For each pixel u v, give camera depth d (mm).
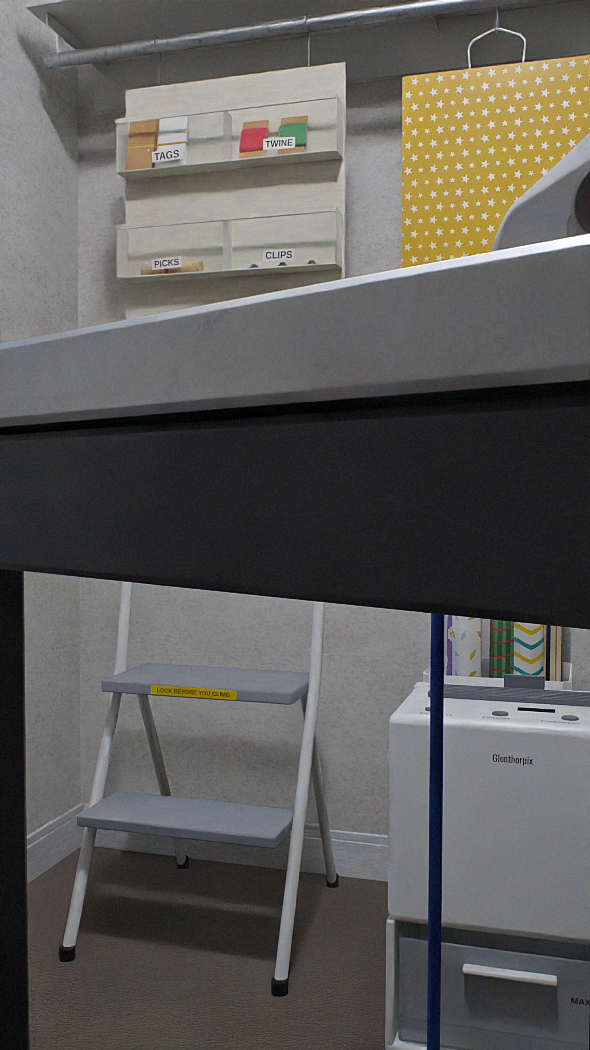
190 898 1881
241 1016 1455
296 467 135
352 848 1983
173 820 1613
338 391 129
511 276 111
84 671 2162
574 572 108
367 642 1974
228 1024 1433
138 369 156
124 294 2106
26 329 1943
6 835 229
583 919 1222
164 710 2109
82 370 166
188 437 150
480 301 113
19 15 1900
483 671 1836
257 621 2041
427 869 1278
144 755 2126
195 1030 1416
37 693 1999
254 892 1911
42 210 1993
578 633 1854
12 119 1884
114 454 163
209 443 147
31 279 1958
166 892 1909
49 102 2012
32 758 1983
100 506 166
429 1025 466
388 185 1932
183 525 152
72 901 1658
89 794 2169
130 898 1880
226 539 145
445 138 1692
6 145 1866
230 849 2061
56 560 175
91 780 2166
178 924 1767
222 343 143
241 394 140
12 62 1880
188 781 2098
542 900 1236
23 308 1932
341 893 1907
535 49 1823
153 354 153
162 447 155
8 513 186
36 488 179
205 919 1788
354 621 1981
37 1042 1382
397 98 1922
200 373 146
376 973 1588
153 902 1862
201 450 149
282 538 138
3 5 1847
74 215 2118
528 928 1242
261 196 1794
